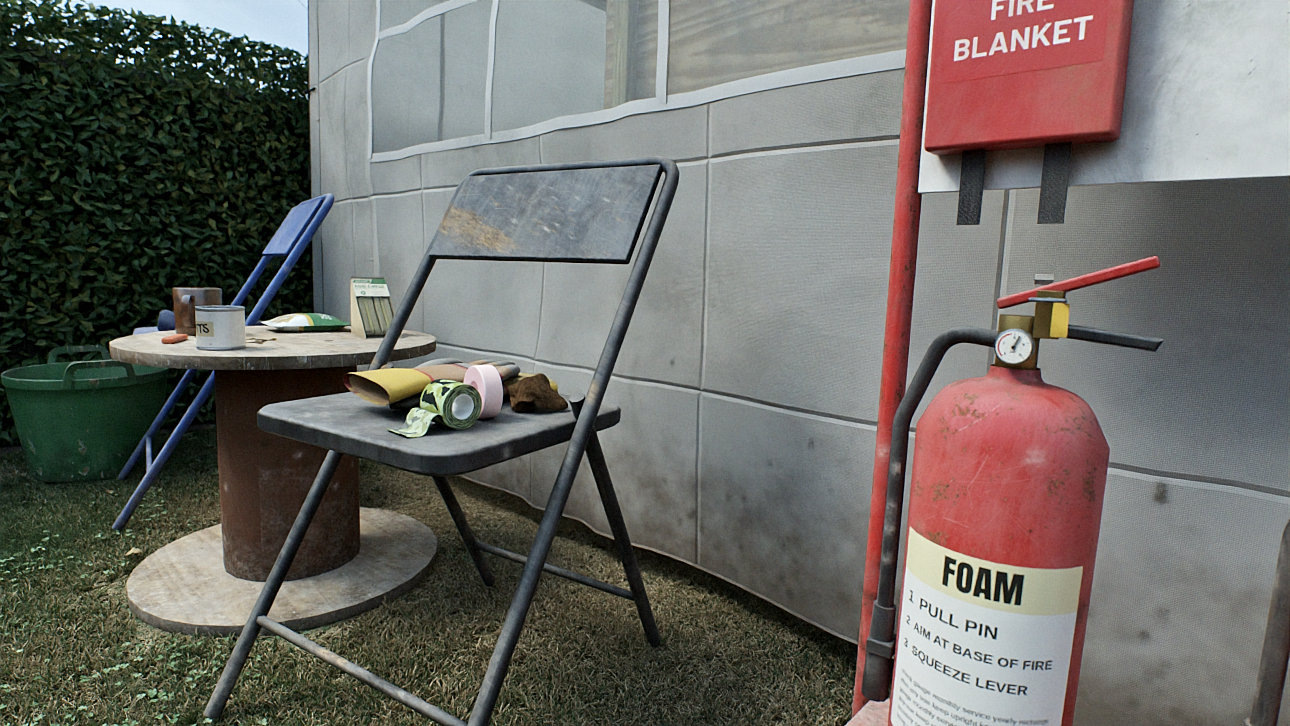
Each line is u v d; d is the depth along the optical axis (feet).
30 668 3.314
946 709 1.904
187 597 3.936
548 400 3.000
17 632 3.547
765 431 3.748
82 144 7.201
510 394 3.022
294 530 3.233
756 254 3.684
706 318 4.033
